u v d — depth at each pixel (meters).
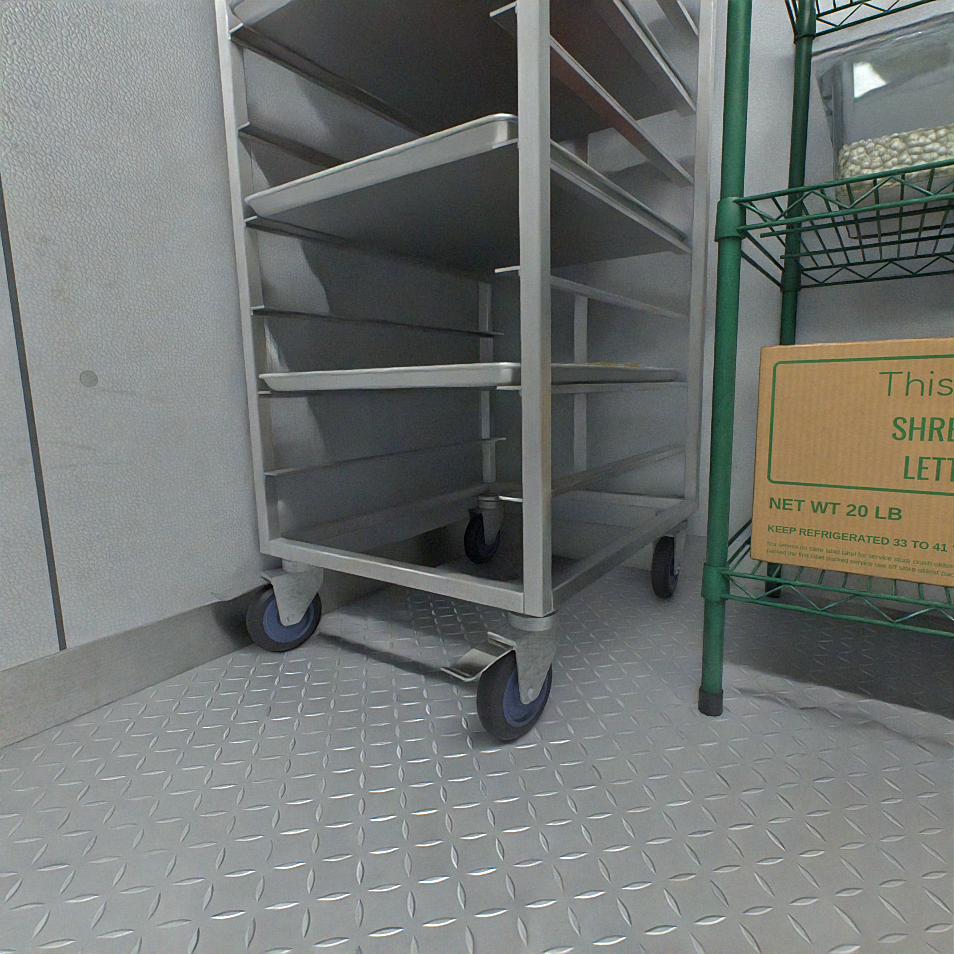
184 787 0.640
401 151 0.675
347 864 0.531
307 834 0.568
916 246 0.902
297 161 1.012
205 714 0.784
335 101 1.070
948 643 0.945
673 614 1.088
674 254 1.221
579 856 0.535
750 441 1.188
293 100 0.997
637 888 0.499
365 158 0.702
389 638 1.010
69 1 0.726
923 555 0.649
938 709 0.758
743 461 1.201
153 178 0.821
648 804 0.599
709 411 1.225
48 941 0.463
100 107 0.761
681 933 0.458
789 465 0.715
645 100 1.052
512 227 0.938
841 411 0.676
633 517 1.352
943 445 0.626
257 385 0.900
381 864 0.531
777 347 0.705
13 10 0.682
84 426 0.772
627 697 0.804
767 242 1.122
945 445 0.625
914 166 0.564
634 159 1.240
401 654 0.949
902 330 1.025
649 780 0.635
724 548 0.721
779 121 1.084
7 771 0.674
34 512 0.733
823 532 0.703
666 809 0.591
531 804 0.602
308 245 1.043
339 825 0.579
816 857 0.528
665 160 0.993
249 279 0.876
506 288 1.456
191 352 0.883
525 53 0.579
